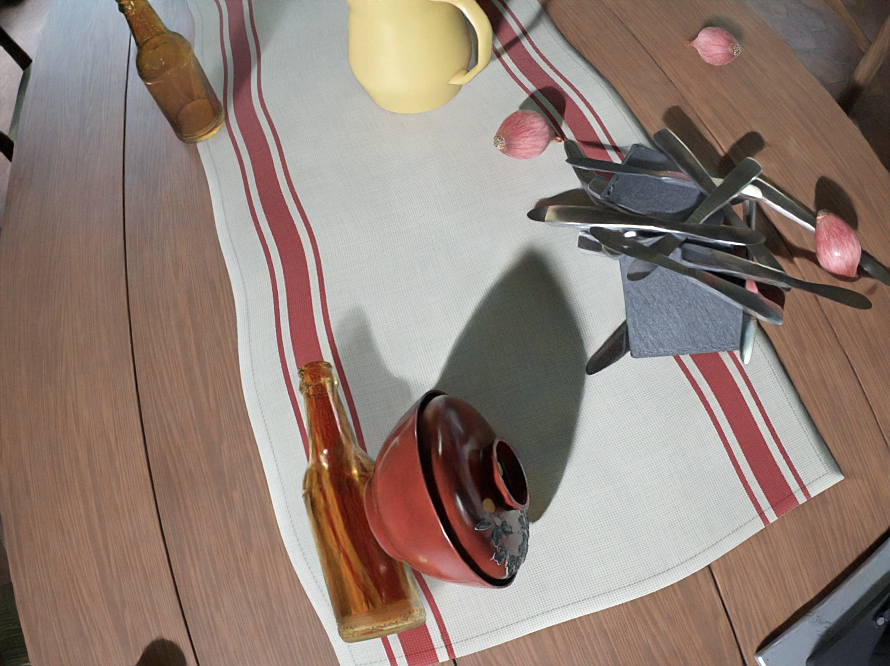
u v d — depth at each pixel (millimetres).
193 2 692
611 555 391
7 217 574
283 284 496
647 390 436
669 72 564
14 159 615
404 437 329
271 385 462
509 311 471
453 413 350
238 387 465
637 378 441
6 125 1798
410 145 544
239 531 419
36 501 436
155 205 549
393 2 431
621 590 381
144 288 511
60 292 520
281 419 450
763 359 436
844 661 314
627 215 458
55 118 634
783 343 441
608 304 466
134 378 476
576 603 380
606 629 372
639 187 478
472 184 521
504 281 481
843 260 429
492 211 508
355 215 518
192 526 423
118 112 616
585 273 478
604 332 457
